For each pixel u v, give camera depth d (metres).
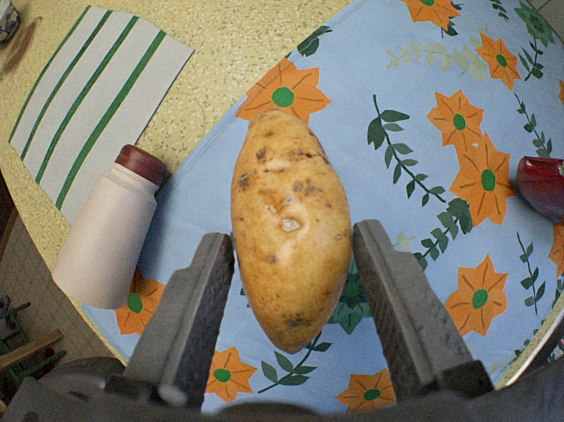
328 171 0.101
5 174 0.210
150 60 0.193
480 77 0.172
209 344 0.070
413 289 0.064
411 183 0.176
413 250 0.175
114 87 0.196
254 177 0.100
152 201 0.166
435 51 0.175
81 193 0.196
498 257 0.169
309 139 0.106
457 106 0.174
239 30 0.189
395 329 0.058
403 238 0.176
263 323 0.098
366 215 0.178
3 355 0.715
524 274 0.166
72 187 0.197
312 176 0.095
